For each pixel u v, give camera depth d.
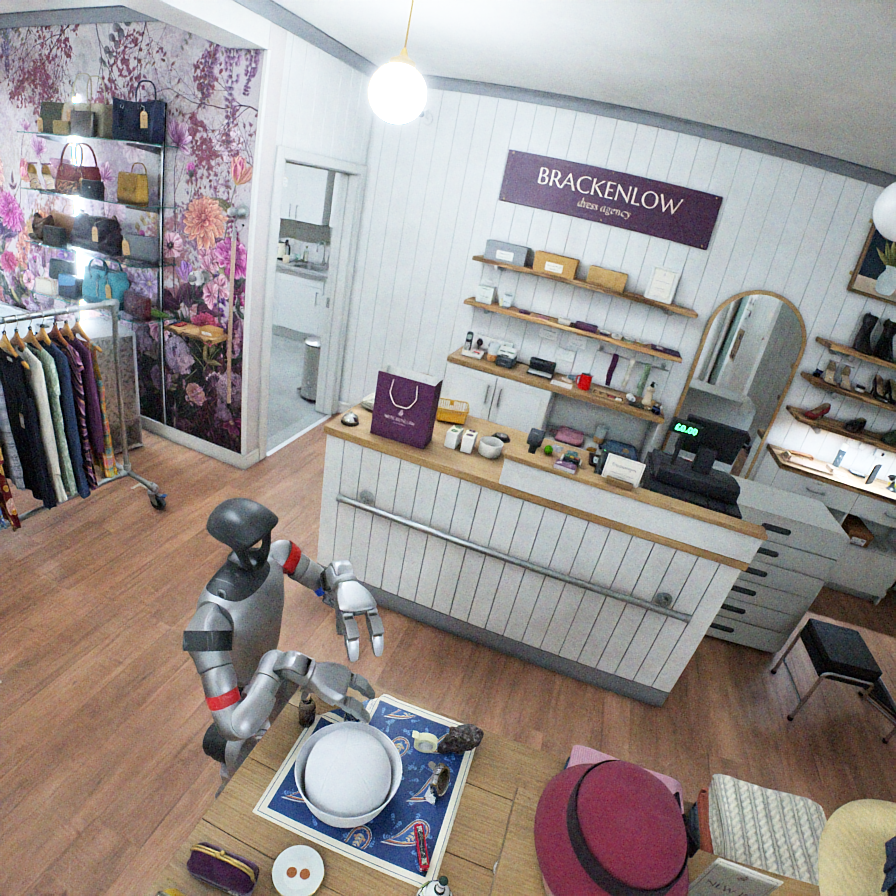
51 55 2.803
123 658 1.966
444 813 1.013
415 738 1.133
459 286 3.884
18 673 1.766
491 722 2.087
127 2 1.807
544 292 3.706
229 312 2.964
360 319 4.236
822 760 2.108
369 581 2.558
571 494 2.030
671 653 2.170
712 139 2.999
